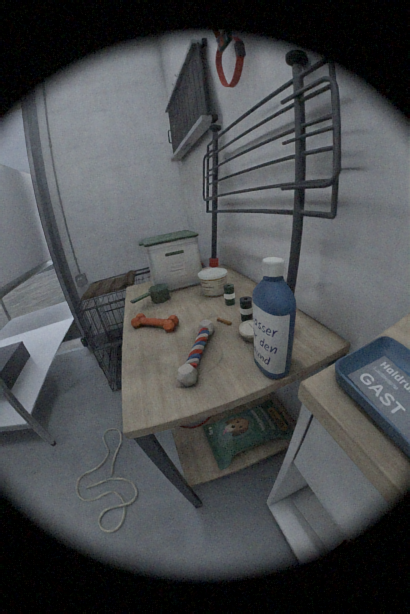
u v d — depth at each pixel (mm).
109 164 1218
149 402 358
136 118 1122
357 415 119
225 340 498
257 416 666
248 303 532
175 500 630
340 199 333
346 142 262
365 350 157
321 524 295
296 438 203
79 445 873
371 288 327
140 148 1235
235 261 933
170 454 834
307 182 321
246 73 386
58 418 1035
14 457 742
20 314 2911
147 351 500
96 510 571
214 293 712
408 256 235
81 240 1375
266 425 632
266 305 311
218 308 646
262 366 375
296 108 274
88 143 1100
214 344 491
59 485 651
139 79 977
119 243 1480
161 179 1380
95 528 498
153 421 319
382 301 307
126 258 1542
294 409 720
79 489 650
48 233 1188
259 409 697
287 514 345
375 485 82
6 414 781
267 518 518
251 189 506
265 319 323
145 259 1592
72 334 2003
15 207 951
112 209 1363
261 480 666
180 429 742
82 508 569
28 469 695
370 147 225
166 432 949
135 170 1296
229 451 590
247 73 383
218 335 521
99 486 676
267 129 437
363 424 111
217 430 685
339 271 398
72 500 595
